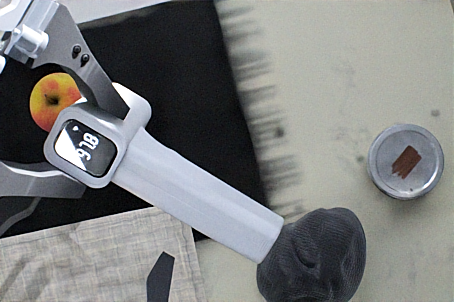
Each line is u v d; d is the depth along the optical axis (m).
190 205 0.638
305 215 1.014
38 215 1.039
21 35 0.572
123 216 1.037
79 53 0.607
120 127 0.636
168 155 0.655
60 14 0.593
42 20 0.589
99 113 0.639
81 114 0.629
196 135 1.042
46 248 1.036
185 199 0.637
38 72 1.045
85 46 0.608
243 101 1.044
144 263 1.035
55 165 0.640
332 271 0.952
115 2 1.043
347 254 0.967
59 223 1.038
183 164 0.654
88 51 0.610
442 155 1.004
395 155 1.005
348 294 0.977
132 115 0.669
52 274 1.034
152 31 1.046
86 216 1.038
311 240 0.971
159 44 1.046
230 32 1.047
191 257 1.035
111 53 1.045
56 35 0.595
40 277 1.034
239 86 1.045
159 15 1.047
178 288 1.034
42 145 1.041
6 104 1.043
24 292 1.034
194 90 1.044
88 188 1.039
